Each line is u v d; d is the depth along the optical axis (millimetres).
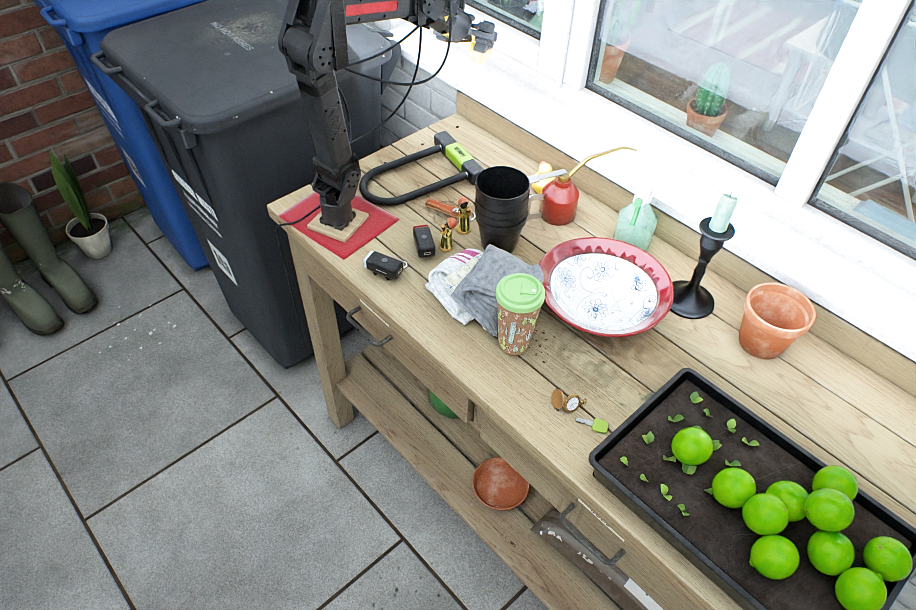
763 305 1162
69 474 1874
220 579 1689
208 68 1436
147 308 2295
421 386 1828
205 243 1948
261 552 1737
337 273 1289
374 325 1321
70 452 1920
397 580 1696
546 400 1086
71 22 1631
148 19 1614
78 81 2217
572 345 1163
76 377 2096
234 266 1817
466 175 1444
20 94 2120
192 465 1900
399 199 1394
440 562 1728
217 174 1477
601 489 983
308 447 1945
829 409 1083
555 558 1518
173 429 1977
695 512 914
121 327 2234
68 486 1850
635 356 1149
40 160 2278
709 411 1024
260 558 1727
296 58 1066
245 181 1520
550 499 1114
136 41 1522
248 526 1783
